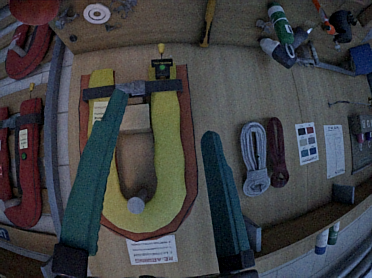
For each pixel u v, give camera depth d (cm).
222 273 8.1
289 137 70.9
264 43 62.4
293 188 68.9
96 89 49.9
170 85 53.2
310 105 74.9
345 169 75.6
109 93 50.4
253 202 65.6
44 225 54.2
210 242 61.7
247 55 72.1
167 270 58.1
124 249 56.9
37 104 52.1
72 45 55.0
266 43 61.8
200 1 45.2
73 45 55.2
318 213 64.1
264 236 58.7
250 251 8.4
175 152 52.0
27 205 46.6
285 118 71.5
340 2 33.4
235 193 11.0
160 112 52.5
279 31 42.9
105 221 48.8
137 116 51.5
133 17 49.0
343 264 69.5
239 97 69.2
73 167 57.5
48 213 52.9
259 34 63.3
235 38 66.9
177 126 53.1
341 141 76.6
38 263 44.3
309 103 74.9
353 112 81.5
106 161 7.2
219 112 67.3
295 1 40.8
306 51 67.5
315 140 73.2
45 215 55.0
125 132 56.0
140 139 62.2
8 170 53.4
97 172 6.5
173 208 50.2
